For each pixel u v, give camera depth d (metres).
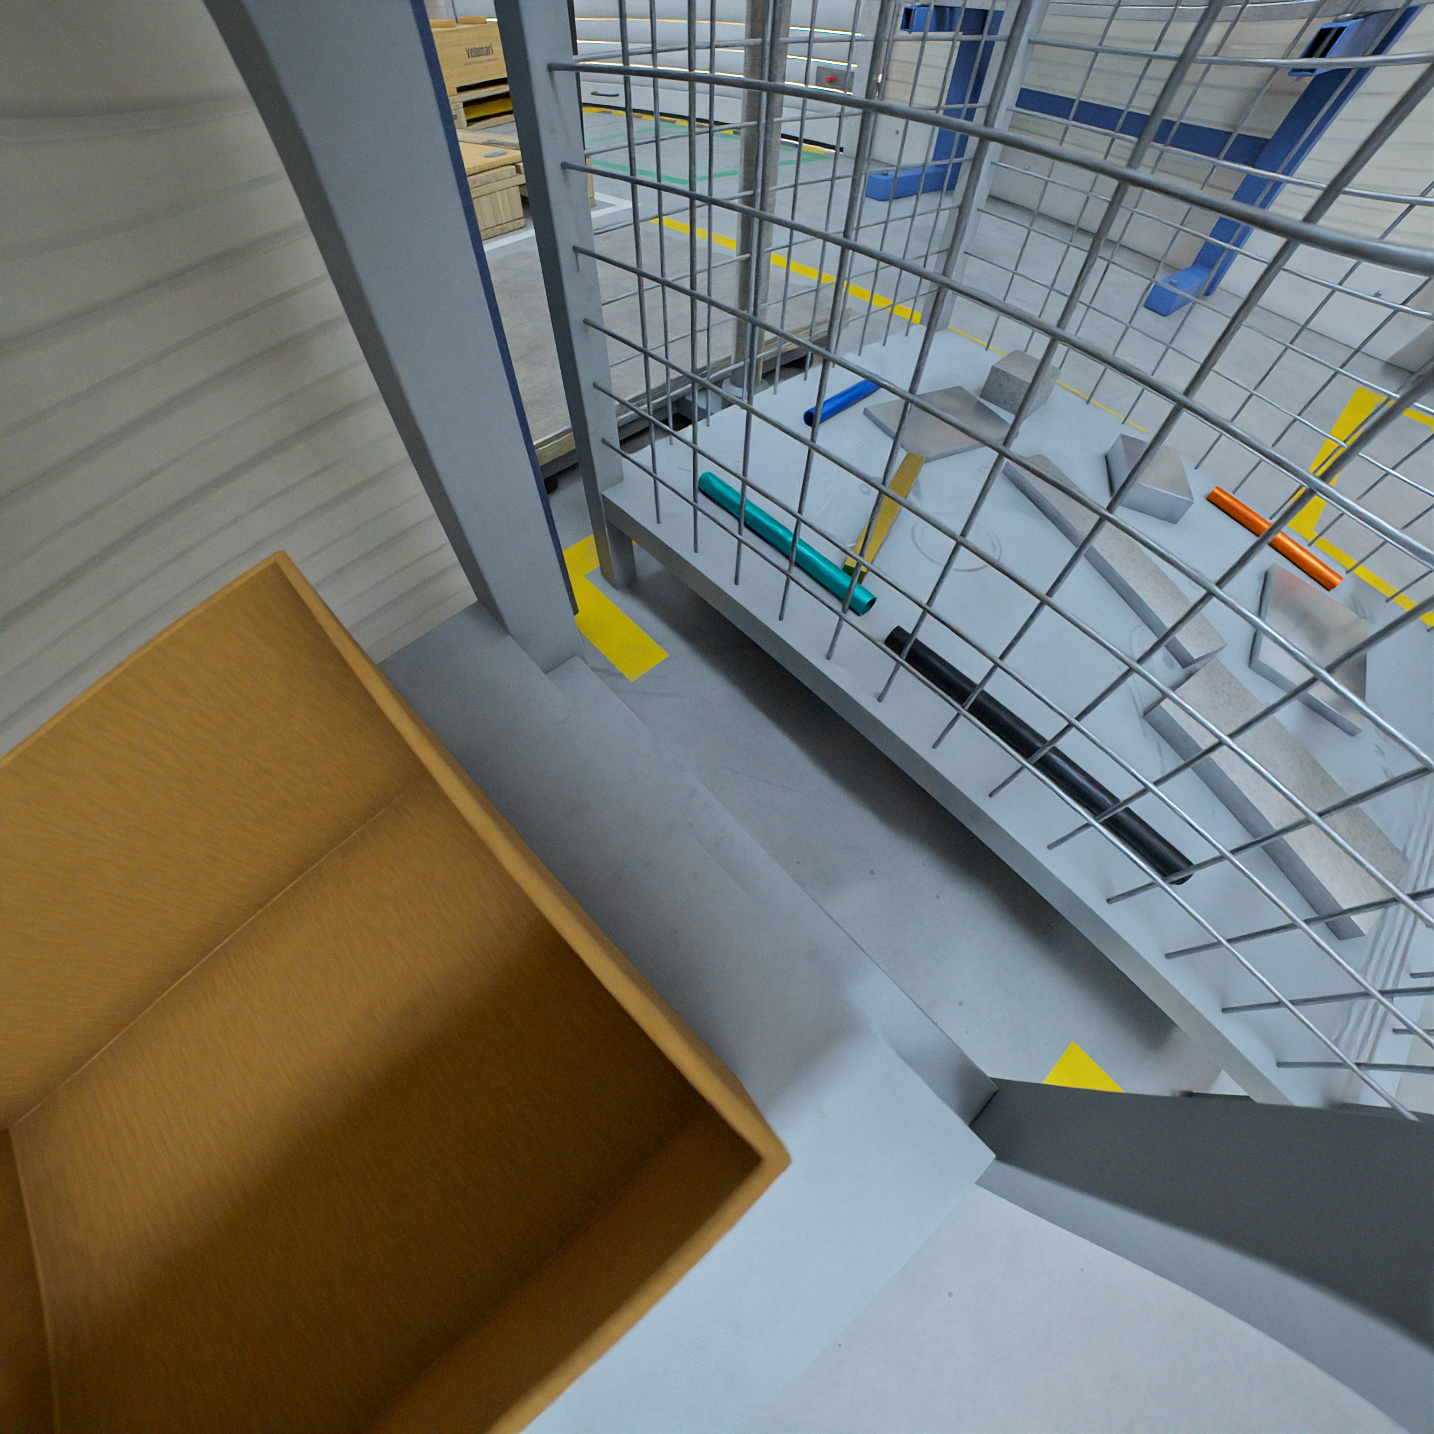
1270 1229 0.097
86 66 0.154
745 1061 0.227
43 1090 0.199
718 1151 0.126
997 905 0.451
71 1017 0.192
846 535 0.470
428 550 0.416
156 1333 0.166
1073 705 0.390
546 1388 0.072
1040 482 0.490
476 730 0.301
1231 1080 0.377
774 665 0.565
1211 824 0.346
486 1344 0.133
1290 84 0.916
